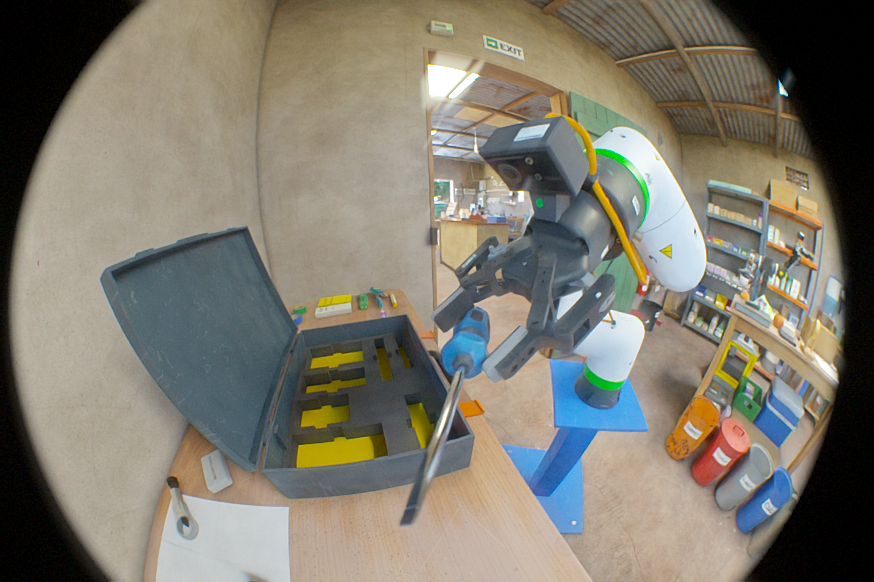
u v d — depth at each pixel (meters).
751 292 0.853
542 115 2.683
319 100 0.726
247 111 0.559
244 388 0.254
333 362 0.507
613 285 0.122
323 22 0.505
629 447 0.882
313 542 0.169
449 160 6.701
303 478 0.205
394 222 1.063
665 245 0.180
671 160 1.486
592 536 0.525
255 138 0.696
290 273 1.003
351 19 0.537
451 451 0.250
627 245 0.152
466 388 1.552
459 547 0.176
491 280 0.199
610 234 0.155
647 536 0.387
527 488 0.237
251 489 0.215
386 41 0.656
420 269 1.189
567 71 0.893
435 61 0.830
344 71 0.689
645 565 0.262
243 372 0.266
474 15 0.637
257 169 0.769
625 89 1.011
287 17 0.415
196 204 0.389
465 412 0.315
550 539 0.163
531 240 0.194
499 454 0.296
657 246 0.191
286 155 0.792
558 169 0.113
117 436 0.098
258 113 0.654
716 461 0.380
